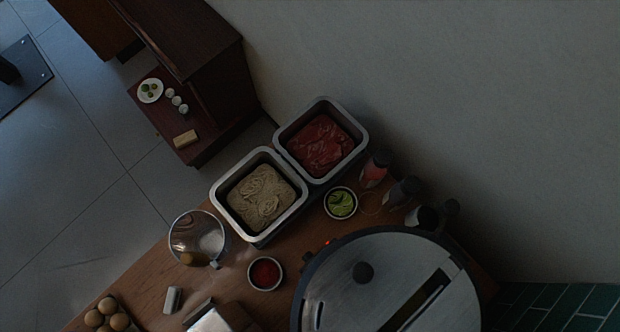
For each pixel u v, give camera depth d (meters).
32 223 1.742
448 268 0.583
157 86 1.768
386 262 0.581
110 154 1.852
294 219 0.896
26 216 1.751
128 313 0.833
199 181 1.824
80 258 1.704
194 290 0.854
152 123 1.721
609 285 0.568
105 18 1.664
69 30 2.063
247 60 1.418
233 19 1.187
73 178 1.813
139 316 0.832
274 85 1.377
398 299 0.566
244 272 0.869
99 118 1.906
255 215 0.817
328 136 0.876
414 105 0.713
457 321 0.557
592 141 0.416
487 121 0.567
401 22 0.560
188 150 1.688
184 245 0.837
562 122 0.438
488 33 0.438
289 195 0.835
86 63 1.999
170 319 0.833
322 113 0.914
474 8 0.427
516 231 0.727
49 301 1.640
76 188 1.799
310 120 0.905
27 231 1.730
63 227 1.742
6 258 1.688
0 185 1.792
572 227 0.562
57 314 1.625
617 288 0.545
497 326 0.785
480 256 0.977
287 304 0.851
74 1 1.464
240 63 1.404
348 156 0.813
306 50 0.924
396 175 1.059
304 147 0.865
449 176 0.805
